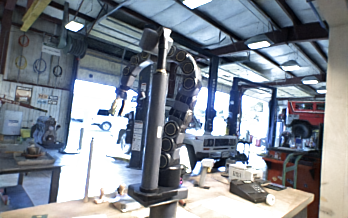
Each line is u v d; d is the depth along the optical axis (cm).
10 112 676.5
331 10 147.7
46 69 757.0
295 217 131.2
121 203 95.2
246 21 737.0
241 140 795.2
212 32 816.9
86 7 683.9
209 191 133.9
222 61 1085.2
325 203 160.1
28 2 354.5
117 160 632.9
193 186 141.2
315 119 1031.0
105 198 103.4
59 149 720.0
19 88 690.6
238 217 99.8
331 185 158.7
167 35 67.5
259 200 121.2
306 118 1054.3
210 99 779.3
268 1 629.8
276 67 1224.4
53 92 760.4
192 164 527.6
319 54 1013.3
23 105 546.0
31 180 392.9
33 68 707.8
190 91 71.0
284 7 623.3
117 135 780.5
